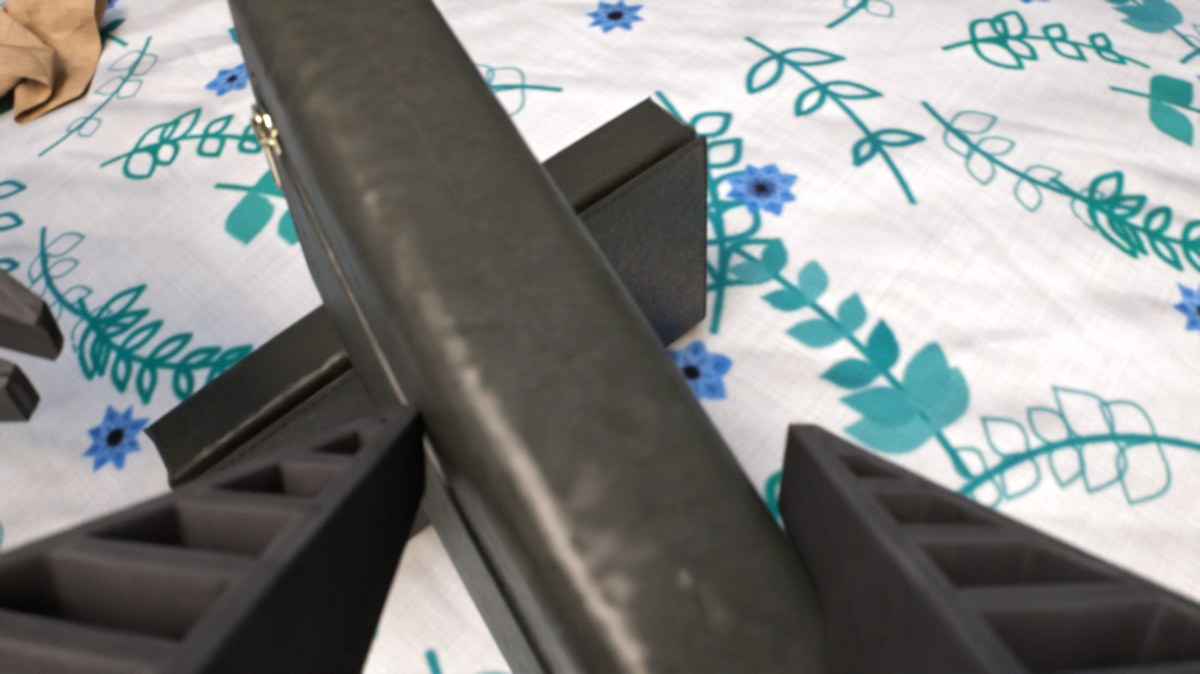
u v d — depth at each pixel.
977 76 0.419
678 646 0.081
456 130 0.105
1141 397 0.308
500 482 0.088
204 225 0.412
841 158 0.393
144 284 0.395
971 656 0.050
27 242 0.426
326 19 0.111
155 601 0.057
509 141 0.107
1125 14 0.445
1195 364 0.313
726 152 0.401
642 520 0.086
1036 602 0.057
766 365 0.334
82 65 0.517
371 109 0.105
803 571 0.087
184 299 0.386
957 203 0.371
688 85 0.431
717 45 0.448
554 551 0.084
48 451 0.346
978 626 0.053
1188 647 0.054
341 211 0.102
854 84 0.421
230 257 0.397
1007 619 0.057
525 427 0.089
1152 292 0.335
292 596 0.059
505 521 0.087
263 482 0.079
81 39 0.516
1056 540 0.068
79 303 0.394
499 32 0.474
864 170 0.387
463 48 0.115
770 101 0.419
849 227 0.369
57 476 0.338
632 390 0.092
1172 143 0.383
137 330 0.379
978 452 0.304
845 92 0.419
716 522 0.087
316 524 0.066
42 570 0.056
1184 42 0.428
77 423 0.352
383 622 0.292
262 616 0.053
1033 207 0.366
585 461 0.088
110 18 0.554
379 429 0.095
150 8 0.551
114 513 0.064
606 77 0.441
